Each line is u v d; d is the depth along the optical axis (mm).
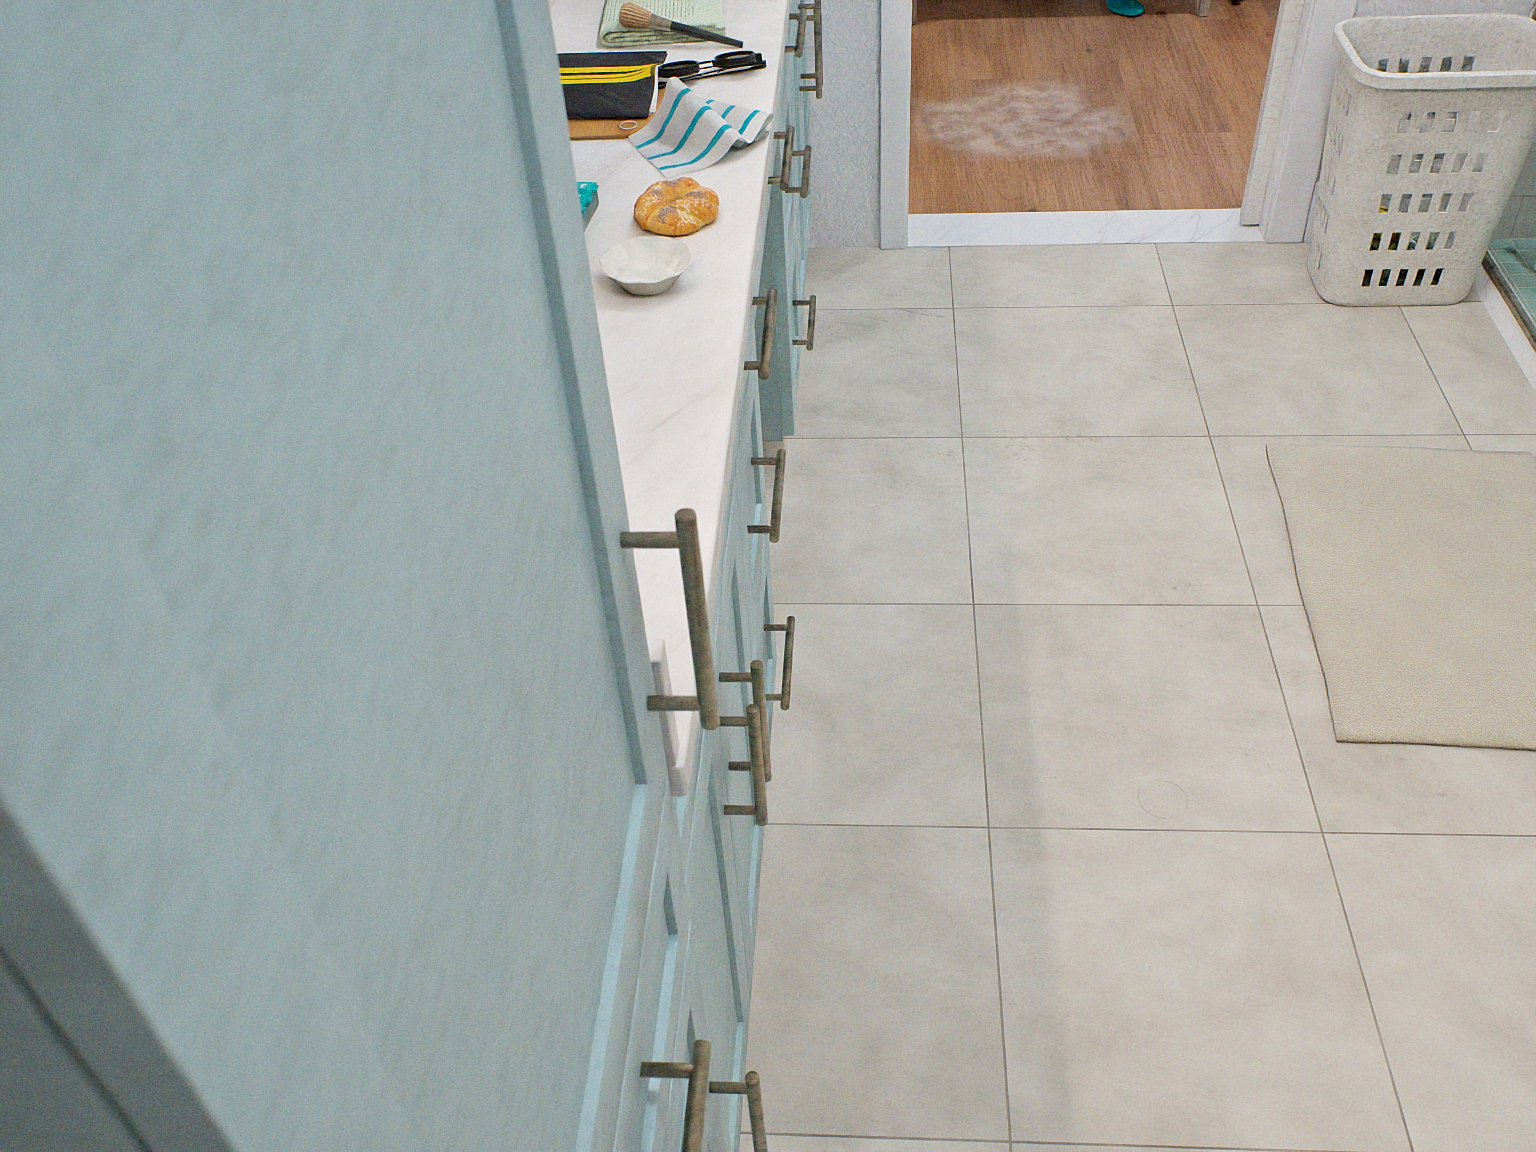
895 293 2995
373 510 403
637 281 1337
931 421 2652
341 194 378
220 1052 295
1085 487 2486
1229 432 2582
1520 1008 1711
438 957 463
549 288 611
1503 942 1779
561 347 631
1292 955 1780
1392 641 2163
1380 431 2562
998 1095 1662
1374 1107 1629
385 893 414
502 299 540
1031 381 2732
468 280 495
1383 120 2576
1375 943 1787
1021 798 1985
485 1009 519
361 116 393
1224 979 1760
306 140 355
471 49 498
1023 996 1756
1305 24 2770
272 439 336
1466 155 2616
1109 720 2084
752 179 1534
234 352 316
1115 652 2185
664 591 1051
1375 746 2022
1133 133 3494
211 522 305
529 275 581
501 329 539
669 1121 930
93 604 247
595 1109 689
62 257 249
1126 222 3163
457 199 482
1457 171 2866
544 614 609
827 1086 1681
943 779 2017
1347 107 2651
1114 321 2873
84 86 256
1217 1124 1623
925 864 1910
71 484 240
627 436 1197
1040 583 2309
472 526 501
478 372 508
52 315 247
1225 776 1996
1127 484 2486
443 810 468
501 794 540
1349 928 1805
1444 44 2716
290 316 346
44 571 232
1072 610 2259
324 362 367
